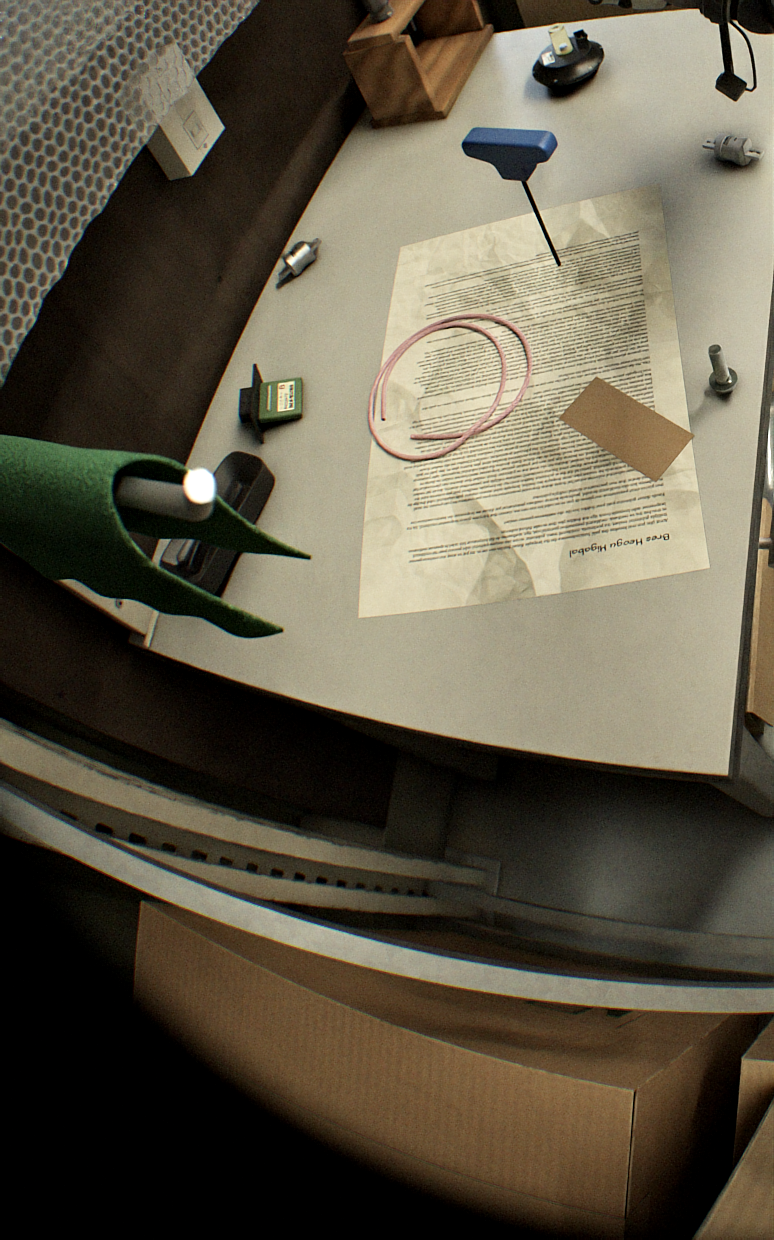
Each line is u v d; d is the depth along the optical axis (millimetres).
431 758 1018
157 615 589
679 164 867
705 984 478
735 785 764
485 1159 320
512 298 778
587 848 1133
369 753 980
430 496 651
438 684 549
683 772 500
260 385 722
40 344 516
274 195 874
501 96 999
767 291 745
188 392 723
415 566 612
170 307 698
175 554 594
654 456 653
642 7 728
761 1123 341
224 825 578
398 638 574
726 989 471
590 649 560
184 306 720
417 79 938
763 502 1127
